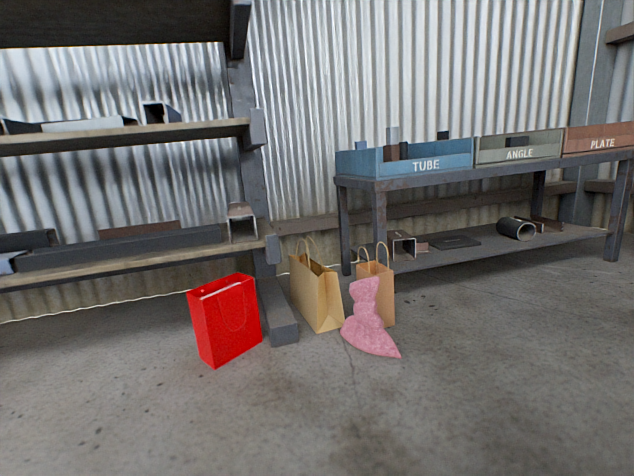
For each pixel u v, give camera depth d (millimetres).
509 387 812
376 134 1698
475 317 1145
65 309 1566
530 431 687
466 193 1894
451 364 918
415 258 1348
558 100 1878
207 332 964
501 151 1210
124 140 1017
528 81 1805
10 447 786
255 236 1060
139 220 1544
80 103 1372
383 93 1644
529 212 2048
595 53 1743
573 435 668
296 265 1302
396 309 1258
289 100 1550
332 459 670
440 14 1616
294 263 1322
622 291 1219
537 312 1136
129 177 1489
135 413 855
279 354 1047
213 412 831
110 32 1055
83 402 917
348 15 1527
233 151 1548
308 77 1556
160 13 962
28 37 1030
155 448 741
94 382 1002
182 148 1495
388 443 693
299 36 1494
